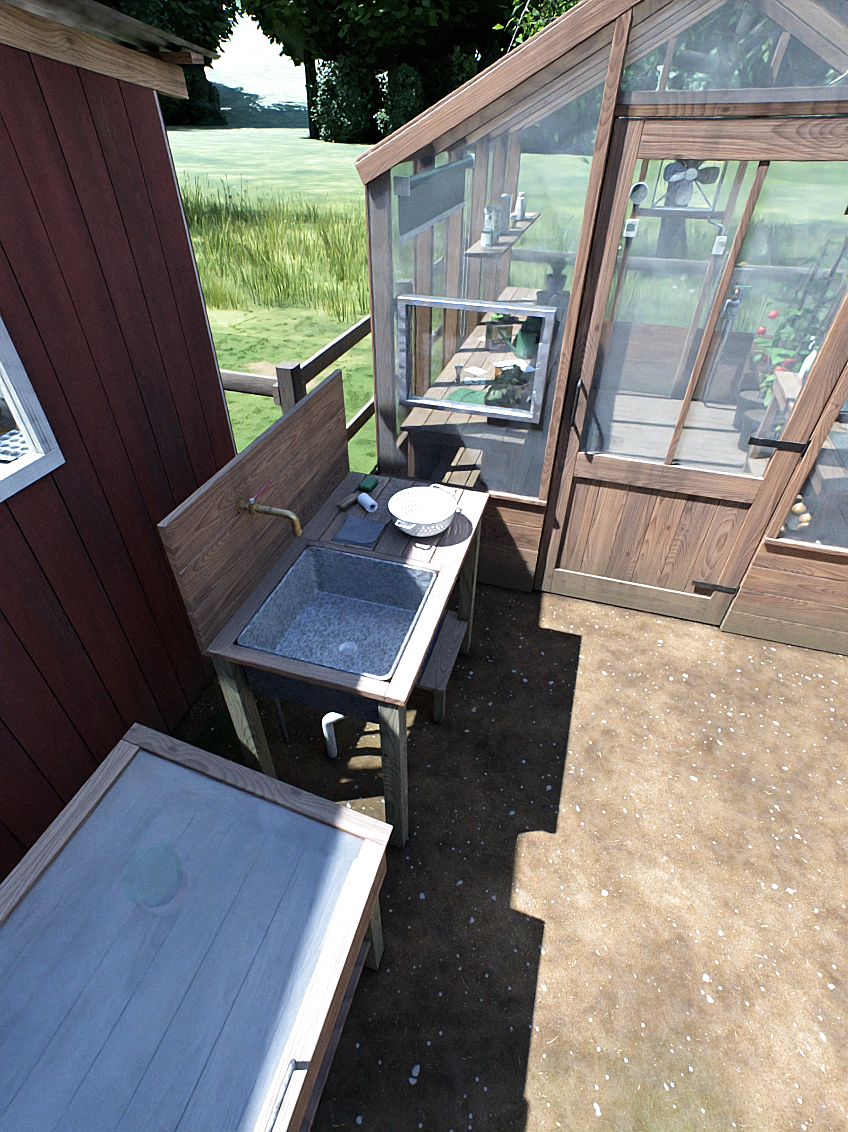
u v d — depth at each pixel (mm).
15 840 1733
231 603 1684
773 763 2316
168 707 2331
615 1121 1517
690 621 2932
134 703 2126
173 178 1823
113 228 1642
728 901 1920
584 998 1711
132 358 1798
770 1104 1551
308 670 1551
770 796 2207
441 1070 1585
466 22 27170
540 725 2446
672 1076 1585
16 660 1609
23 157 1376
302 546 1973
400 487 2272
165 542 1368
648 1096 1554
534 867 1996
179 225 1881
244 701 1754
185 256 1933
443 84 28224
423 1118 1514
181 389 2040
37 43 1365
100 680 1936
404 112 28455
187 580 1459
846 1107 1554
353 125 29952
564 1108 1533
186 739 2376
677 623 2925
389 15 26183
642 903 1911
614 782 2246
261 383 2971
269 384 2960
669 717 2483
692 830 2102
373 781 2241
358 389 5199
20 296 1423
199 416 2165
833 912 1902
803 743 2390
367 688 1506
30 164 1394
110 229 1633
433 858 2016
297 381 2849
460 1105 1533
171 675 2310
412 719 2465
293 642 1896
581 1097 1549
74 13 1471
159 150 1749
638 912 1890
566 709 2511
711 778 2262
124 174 1645
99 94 1533
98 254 1611
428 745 2367
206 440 2234
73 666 1811
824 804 2186
